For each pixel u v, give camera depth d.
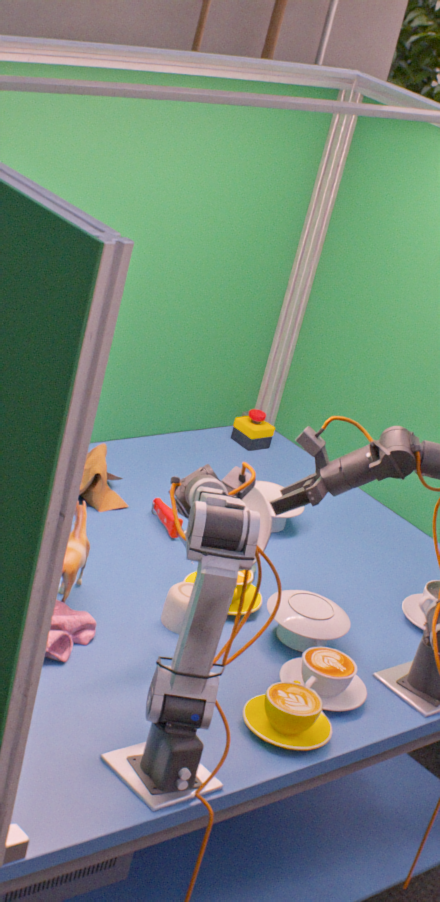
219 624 1.983
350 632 2.649
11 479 1.645
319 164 3.189
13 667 1.686
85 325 1.515
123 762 2.114
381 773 3.106
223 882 2.655
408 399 3.115
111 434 3.157
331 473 2.349
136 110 2.786
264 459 3.270
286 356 3.364
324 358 3.294
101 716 2.223
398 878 2.781
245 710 2.299
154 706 2.035
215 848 2.744
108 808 2.020
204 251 3.085
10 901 2.402
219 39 3.824
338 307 3.245
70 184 2.767
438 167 2.985
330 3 3.938
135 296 3.016
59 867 1.949
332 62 4.134
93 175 2.794
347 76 3.059
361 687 2.450
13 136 2.627
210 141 2.949
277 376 3.366
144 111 2.800
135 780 2.081
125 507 2.892
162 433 3.262
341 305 3.237
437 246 3.011
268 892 2.657
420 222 3.039
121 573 2.647
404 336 3.106
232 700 2.352
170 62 2.744
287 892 2.670
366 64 4.227
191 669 2.019
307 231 3.242
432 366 3.055
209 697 2.047
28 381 1.599
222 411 3.359
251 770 2.187
